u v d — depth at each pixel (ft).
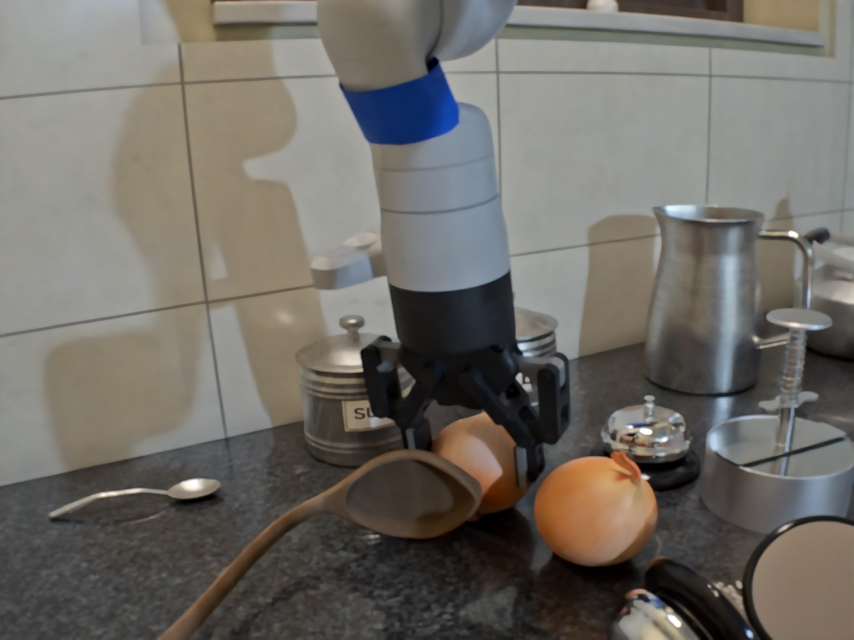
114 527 1.848
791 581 1.260
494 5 1.332
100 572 1.657
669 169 2.919
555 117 2.605
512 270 2.693
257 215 2.213
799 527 1.299
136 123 1.981
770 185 3.232
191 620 1.385
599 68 2.637
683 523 1.784
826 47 3.234
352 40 1.276
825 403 2.416
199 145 2.078
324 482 2.063
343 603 1.548
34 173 1.891
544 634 1.428
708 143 2.984
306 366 2.092
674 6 3.455
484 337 1.540
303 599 1.564
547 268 2.764
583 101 2.642
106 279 2.057
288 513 1.685
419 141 1.361
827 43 3.231
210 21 2.017
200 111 2.053
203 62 2.018
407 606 1.533
